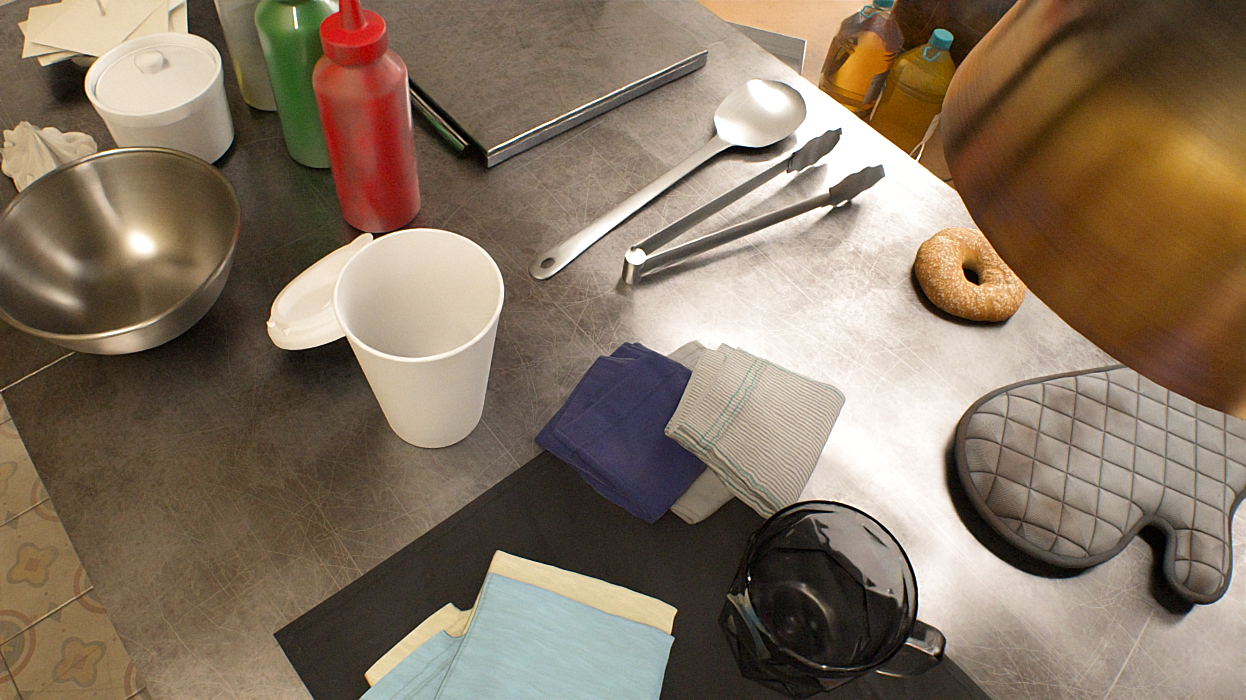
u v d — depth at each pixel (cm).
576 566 48.5
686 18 81.8
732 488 50.7
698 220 63.9
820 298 62.5
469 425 51.5
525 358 56.5
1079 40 20.8
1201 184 18.5
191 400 51.8
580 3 78.2
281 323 51.2
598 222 63.8
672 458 50.8
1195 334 19.9
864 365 59.3
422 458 51.4
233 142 65.4
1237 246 18.4
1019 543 50.5
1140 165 19.4
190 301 48.4
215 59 60.4
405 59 70.7
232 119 64.5
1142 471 53.3
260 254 59.2
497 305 43.9
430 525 49.0
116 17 68.6
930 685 46.4
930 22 205.0
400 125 54.7
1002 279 62.4
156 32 68.1
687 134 71.6
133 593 44.5
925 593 49.8
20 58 68.9
